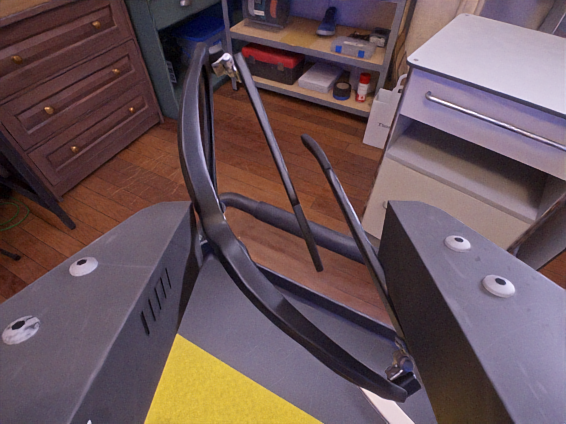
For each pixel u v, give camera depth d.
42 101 1.297
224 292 0.410
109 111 1.601
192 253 0.098
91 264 0.070
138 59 1.643
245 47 2.046
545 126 0.597
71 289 0.065
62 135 1.422
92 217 1.478
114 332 0.055
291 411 0.321
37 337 0.054
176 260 0.084
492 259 0.071
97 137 1.599
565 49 0.736
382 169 0.934
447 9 1.707
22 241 1.383
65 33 1.273
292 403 0.328
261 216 0.414
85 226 1.443
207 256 0.443
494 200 0.767
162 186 1.616
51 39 1.234
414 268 0.076
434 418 0.319
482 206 0.794
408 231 0.082
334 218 1.488
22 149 1.296
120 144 1.758
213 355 0.358
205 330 0.377
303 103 2.146
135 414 0.060
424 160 0.863
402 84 1.835
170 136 1.893
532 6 2.063
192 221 0.098
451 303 0.060
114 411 0.053
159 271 0.073
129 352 0.058
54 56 1.268
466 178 0.818
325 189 1.612
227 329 0.378
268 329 0.379
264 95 2.210
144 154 1.782
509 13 2.150
